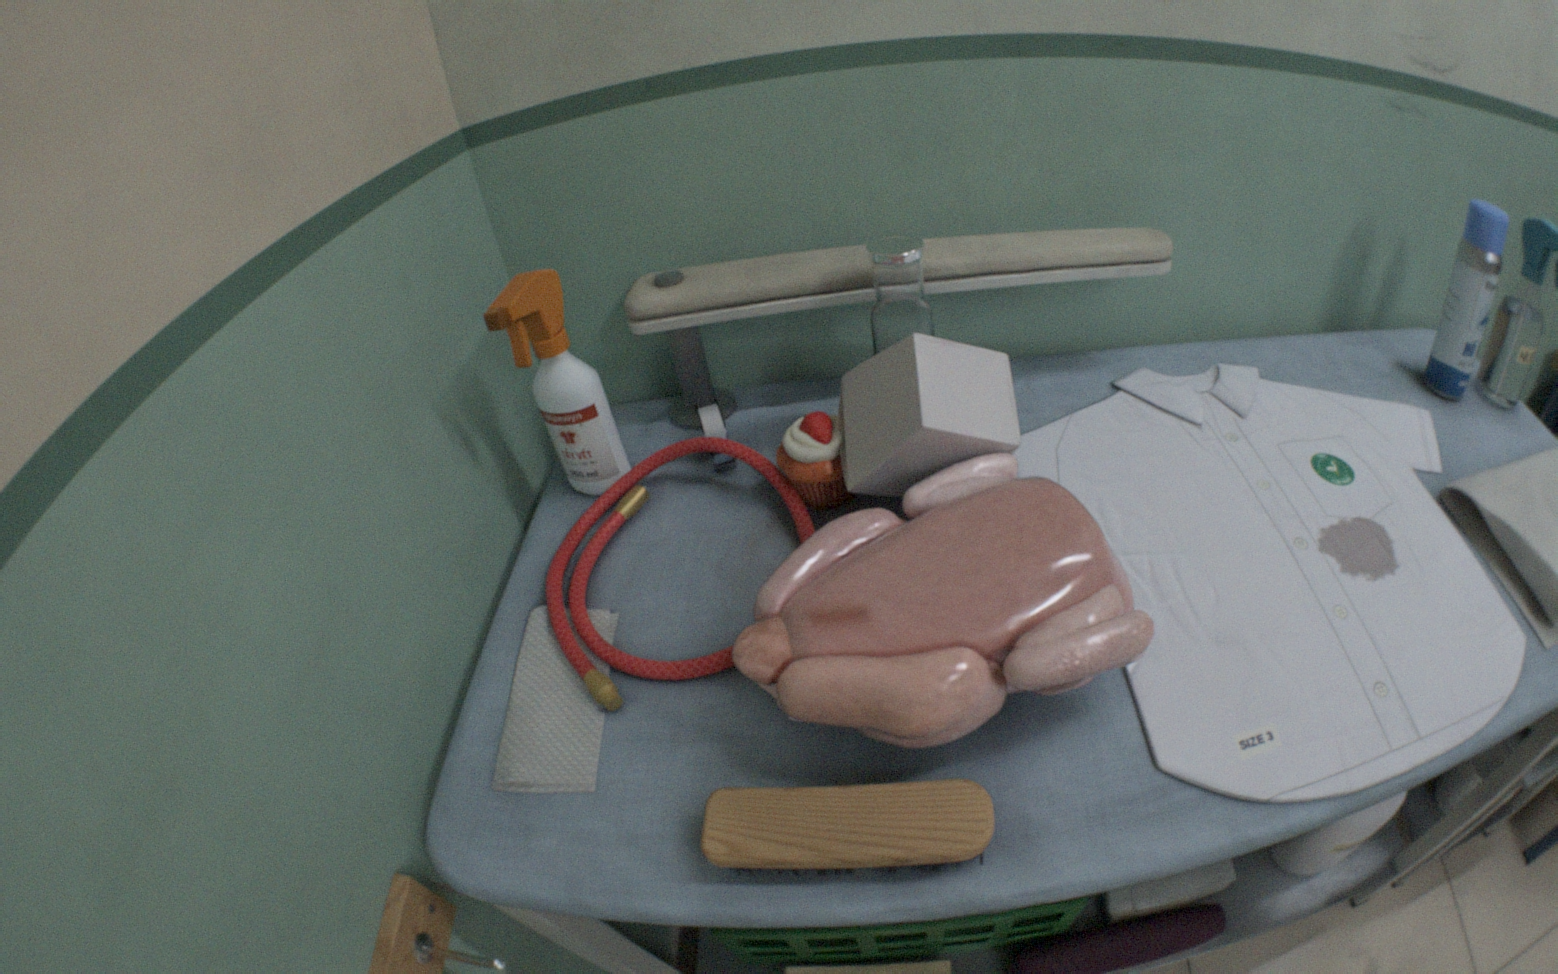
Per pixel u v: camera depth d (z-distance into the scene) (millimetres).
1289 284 695
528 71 586
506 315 507
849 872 343
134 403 248
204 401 303
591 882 356
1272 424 580
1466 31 446
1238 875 772
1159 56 556
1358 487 491
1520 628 326
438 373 576
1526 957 463
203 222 296
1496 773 493
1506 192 559
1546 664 293
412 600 500
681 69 592
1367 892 723
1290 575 441
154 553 255
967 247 626
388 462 492
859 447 527
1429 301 682
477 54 570
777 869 346
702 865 362
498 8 543
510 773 414
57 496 192
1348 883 685
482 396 654
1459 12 434
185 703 256
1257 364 669
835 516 589
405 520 507
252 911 251
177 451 279
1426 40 472
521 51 573
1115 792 354
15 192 153
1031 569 373
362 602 437
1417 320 703
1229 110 580
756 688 463
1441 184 579
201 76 272
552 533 624
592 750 433
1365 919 722
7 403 162
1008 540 393
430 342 565
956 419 473
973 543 399
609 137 632
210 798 253
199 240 294
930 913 331
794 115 621
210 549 298
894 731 354
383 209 492
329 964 292
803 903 337
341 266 440
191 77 264
